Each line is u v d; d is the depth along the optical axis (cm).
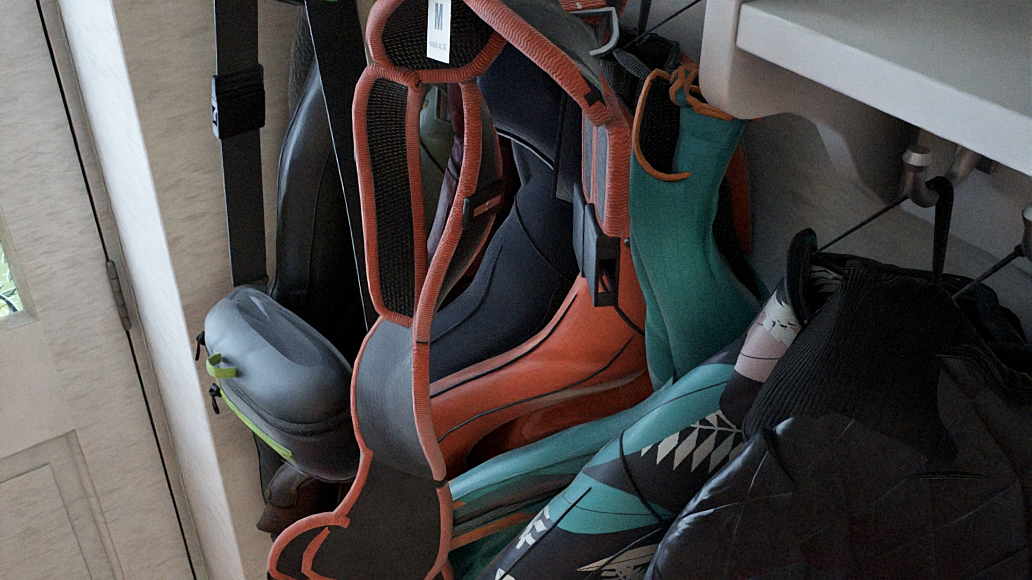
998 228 50.3
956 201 51.7
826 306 47.9
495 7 44.1
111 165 112.7
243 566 132.9
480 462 81.8
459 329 77.5
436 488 72.9
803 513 49.5
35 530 139.0
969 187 50.8
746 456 50.0
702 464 58.1
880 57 37.1
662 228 57.5
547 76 65.0
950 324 43.9
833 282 52.4
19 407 128.1
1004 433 44.6
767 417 49.9
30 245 119.0
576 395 72.4
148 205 104.2
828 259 52.6
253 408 89.6
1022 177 48.3
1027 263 49.6
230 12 83.6
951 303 43.6
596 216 48.7
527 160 69.0
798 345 48.9
